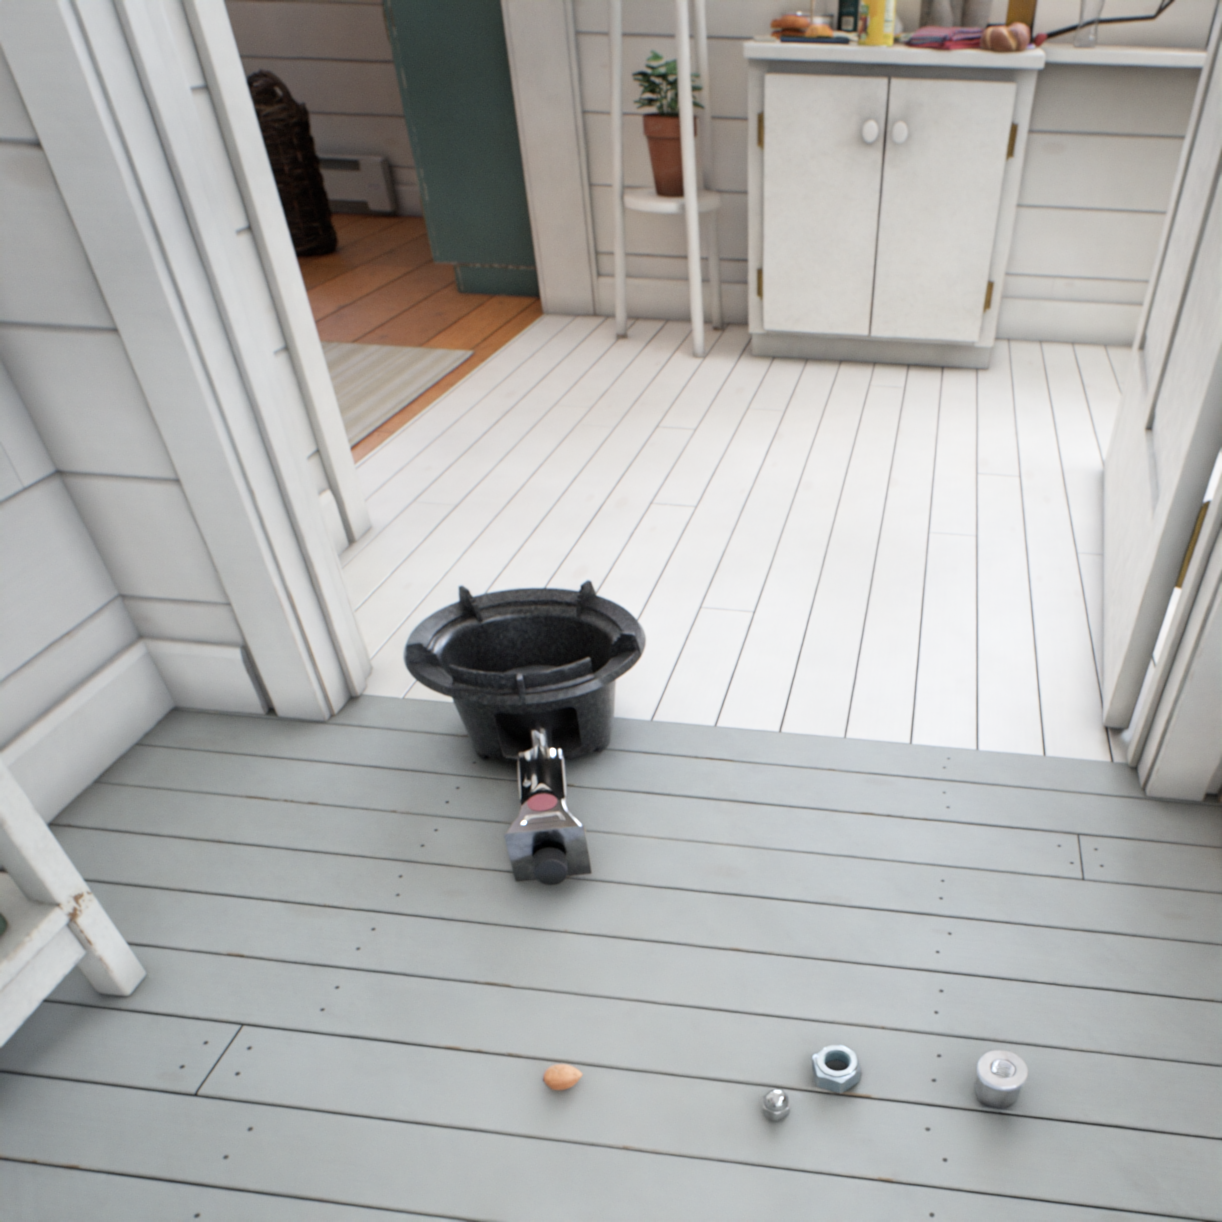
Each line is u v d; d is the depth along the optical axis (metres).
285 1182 0.799
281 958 0.977
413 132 2.647
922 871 1.094
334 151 3.640
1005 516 1.813
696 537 1.716
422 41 2.509
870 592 1.584
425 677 1.100
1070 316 2.625
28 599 1.073
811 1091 0.882
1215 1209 0.803
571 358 2.466
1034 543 1.731
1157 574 1.140
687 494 1.853
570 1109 0.857
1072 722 1.320
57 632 1.116
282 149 3.011
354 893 1.047
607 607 1.236
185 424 1.018
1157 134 2.349
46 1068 0.874
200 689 1.270
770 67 2.070
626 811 1.160
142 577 1.176
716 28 2.309
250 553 1.116
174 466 1.070
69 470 1.089
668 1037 0.917
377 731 1.266
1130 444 1.579
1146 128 2.343
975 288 2.292
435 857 1.091
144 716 1.243
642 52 2.357
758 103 2.114
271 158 3.014
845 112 2.094
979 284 2.286
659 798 1.179
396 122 3.554
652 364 2.445
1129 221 2.474
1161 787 1.189
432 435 2.049
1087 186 2.435
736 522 1.770
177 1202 0.784
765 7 2.273
